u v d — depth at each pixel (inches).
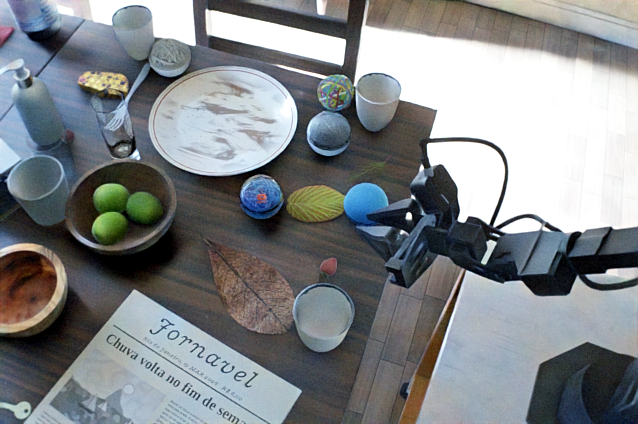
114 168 38.83
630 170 82.65
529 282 26.37
